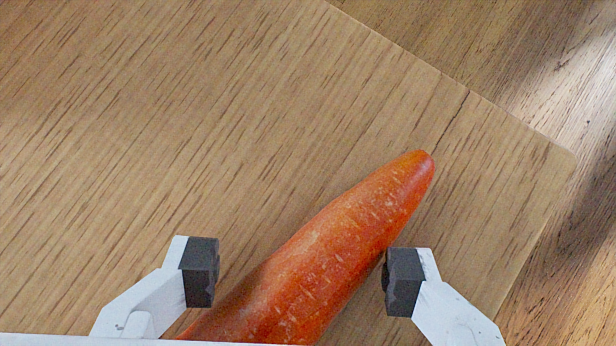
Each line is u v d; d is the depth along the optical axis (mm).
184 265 135
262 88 188
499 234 178
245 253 175
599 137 969
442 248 176
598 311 899
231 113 185
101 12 193
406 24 1012
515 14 1021
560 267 914
